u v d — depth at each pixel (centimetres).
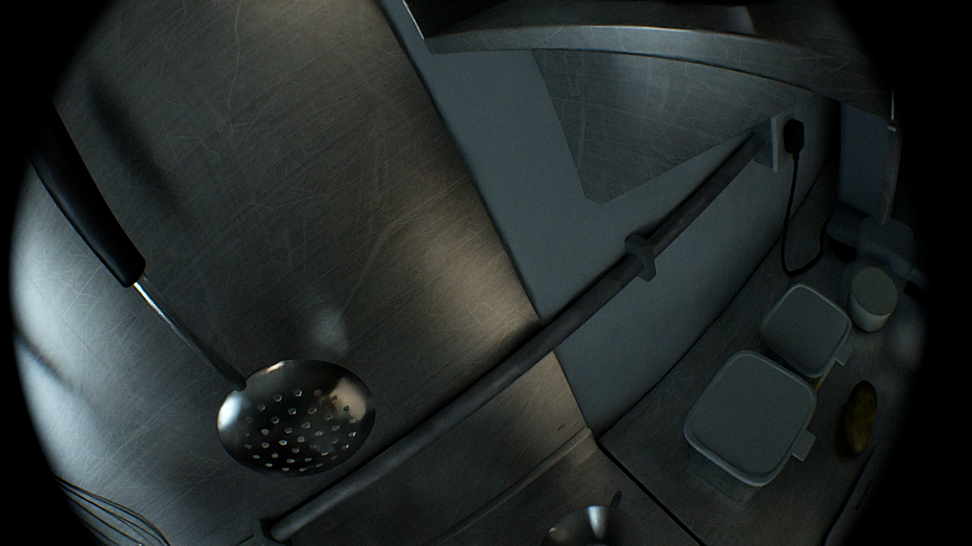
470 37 17.9
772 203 55.1
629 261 37.9
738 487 35.6
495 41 16.6
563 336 36.2
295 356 27.1
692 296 50.9
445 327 32.2
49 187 10.0
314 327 26.9
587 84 23.7
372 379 31.0
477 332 34.0
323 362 21.3
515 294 34.2
